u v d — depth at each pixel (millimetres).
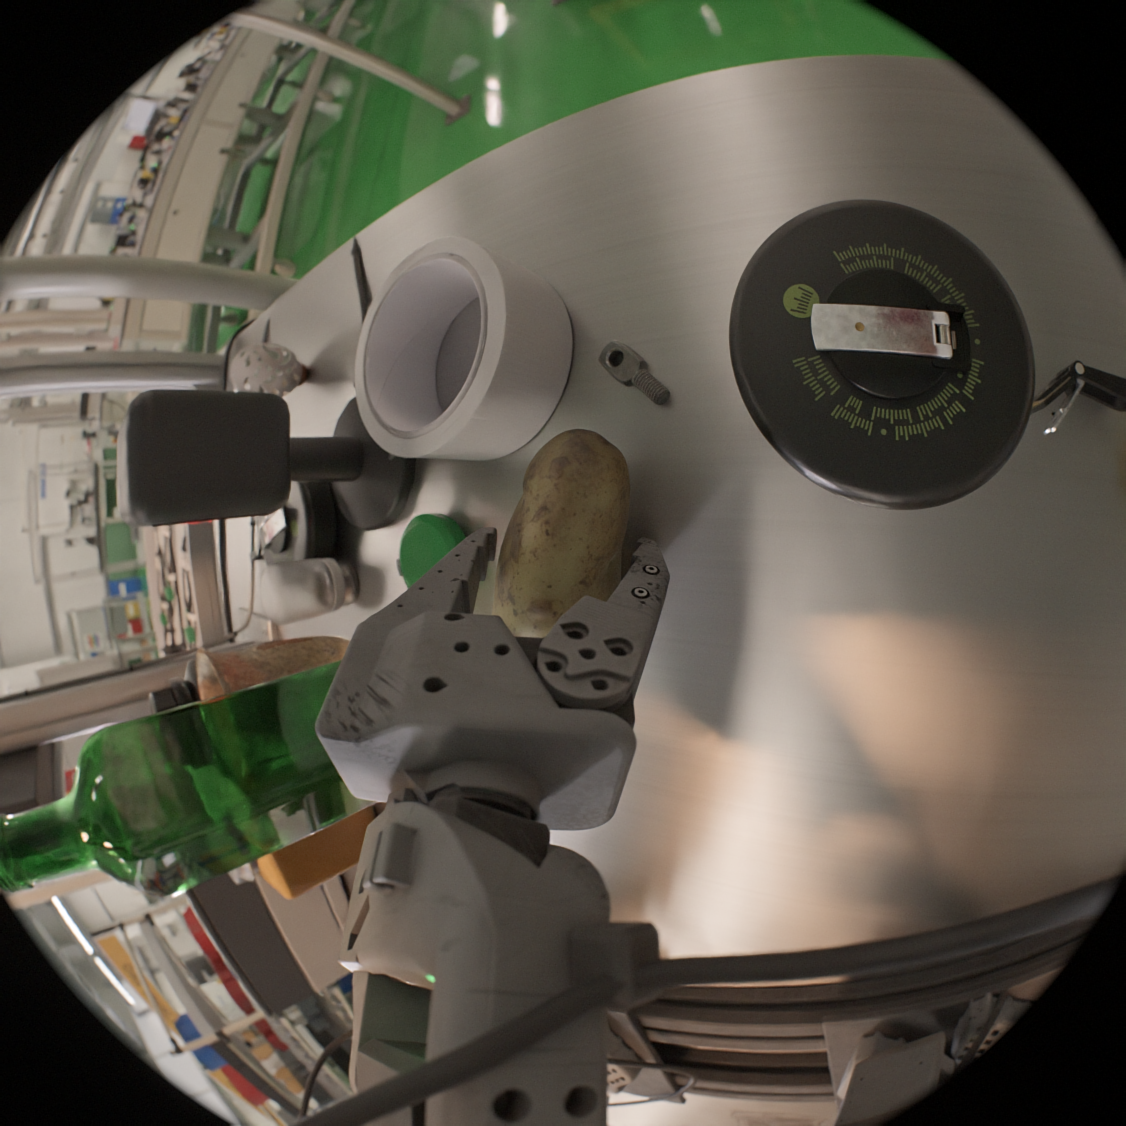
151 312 1325
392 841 66
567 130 177
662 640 193
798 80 111
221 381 461
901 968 133
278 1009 331
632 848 214
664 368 176
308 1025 1757
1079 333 79
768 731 171
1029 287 88
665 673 194
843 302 110
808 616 158
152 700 251
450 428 181
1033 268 84
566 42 945
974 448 99
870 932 145
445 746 85
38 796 166
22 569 4680
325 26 1514
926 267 95
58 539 5342
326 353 309
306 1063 1100
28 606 4797
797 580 159
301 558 308
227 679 208
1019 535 109
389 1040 54
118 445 164
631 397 186
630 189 168
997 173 78
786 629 163
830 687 155
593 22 871
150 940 1081
